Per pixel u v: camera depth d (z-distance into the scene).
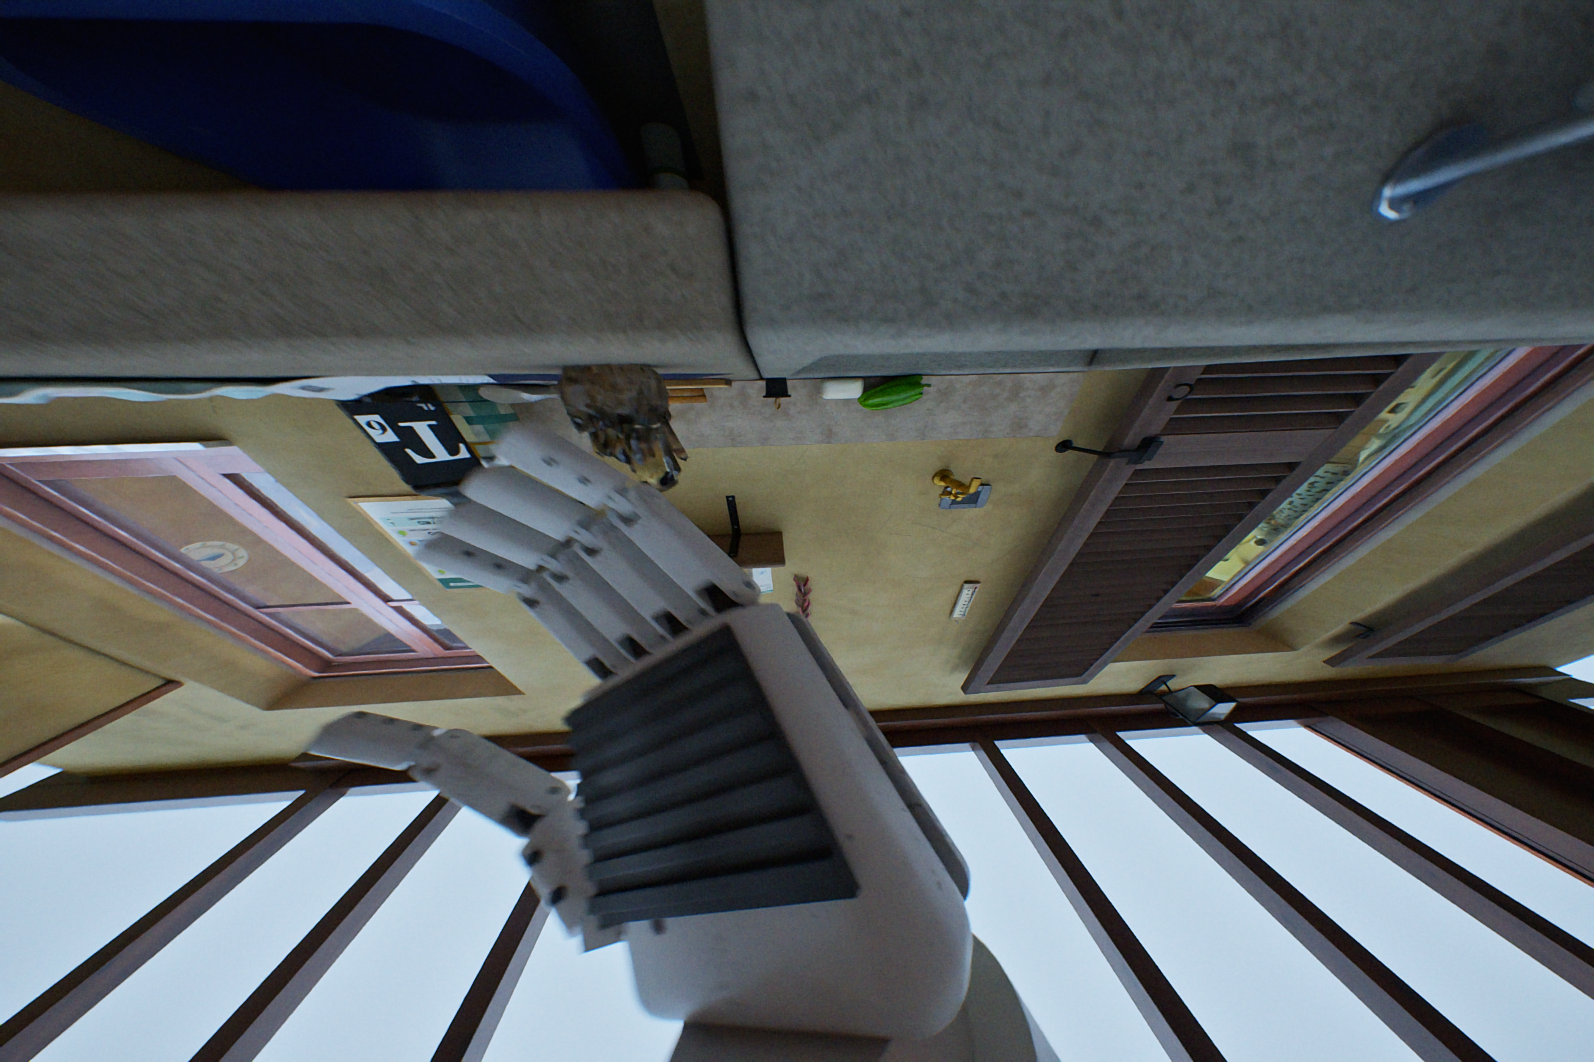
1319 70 0.100
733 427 0.668
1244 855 1.115
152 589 1.057
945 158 0.107
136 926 1.034
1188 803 1.273
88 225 0.105
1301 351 0.353
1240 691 1.659
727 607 0.087
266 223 0.107
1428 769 1.388
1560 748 1.433
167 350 0.128
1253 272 0.132
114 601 1.010
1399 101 0.105
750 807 0.060
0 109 0.206
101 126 0.238
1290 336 0.155
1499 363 0.950
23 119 0.213
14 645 0.896
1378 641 1.295
